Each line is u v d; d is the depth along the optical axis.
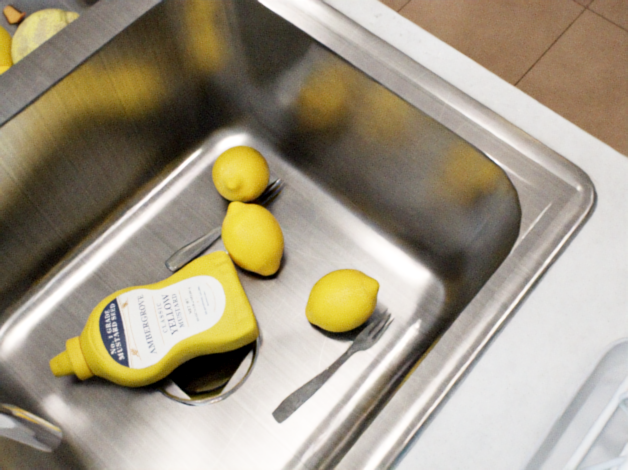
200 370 0.711
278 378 0.650
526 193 0.506
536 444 0.415
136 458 0.616
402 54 0.561
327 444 0.619
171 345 0.611
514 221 0.509
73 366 0.609
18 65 0.557
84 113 0.596
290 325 0.673
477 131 0.530
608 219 0.500
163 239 0.713
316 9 0.583
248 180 0.677
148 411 0.636
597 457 0.423
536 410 0.439
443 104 0.541
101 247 0.705
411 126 0.560
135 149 0.685
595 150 0.526
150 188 0.730
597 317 0.467
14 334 0.664
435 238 0.665
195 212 0.727
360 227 0.716
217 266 0.644
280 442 0.623
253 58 0.661
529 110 0.543
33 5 0.855
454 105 0.540
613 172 0.518
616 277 0.480
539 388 0.445
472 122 0.533
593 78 1.700
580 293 0.474
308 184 0.739
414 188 0.626
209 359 0.689
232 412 0.636
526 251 0.485
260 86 0.694
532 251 0.484
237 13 0.617
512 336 0.461
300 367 0.654
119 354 0.606
